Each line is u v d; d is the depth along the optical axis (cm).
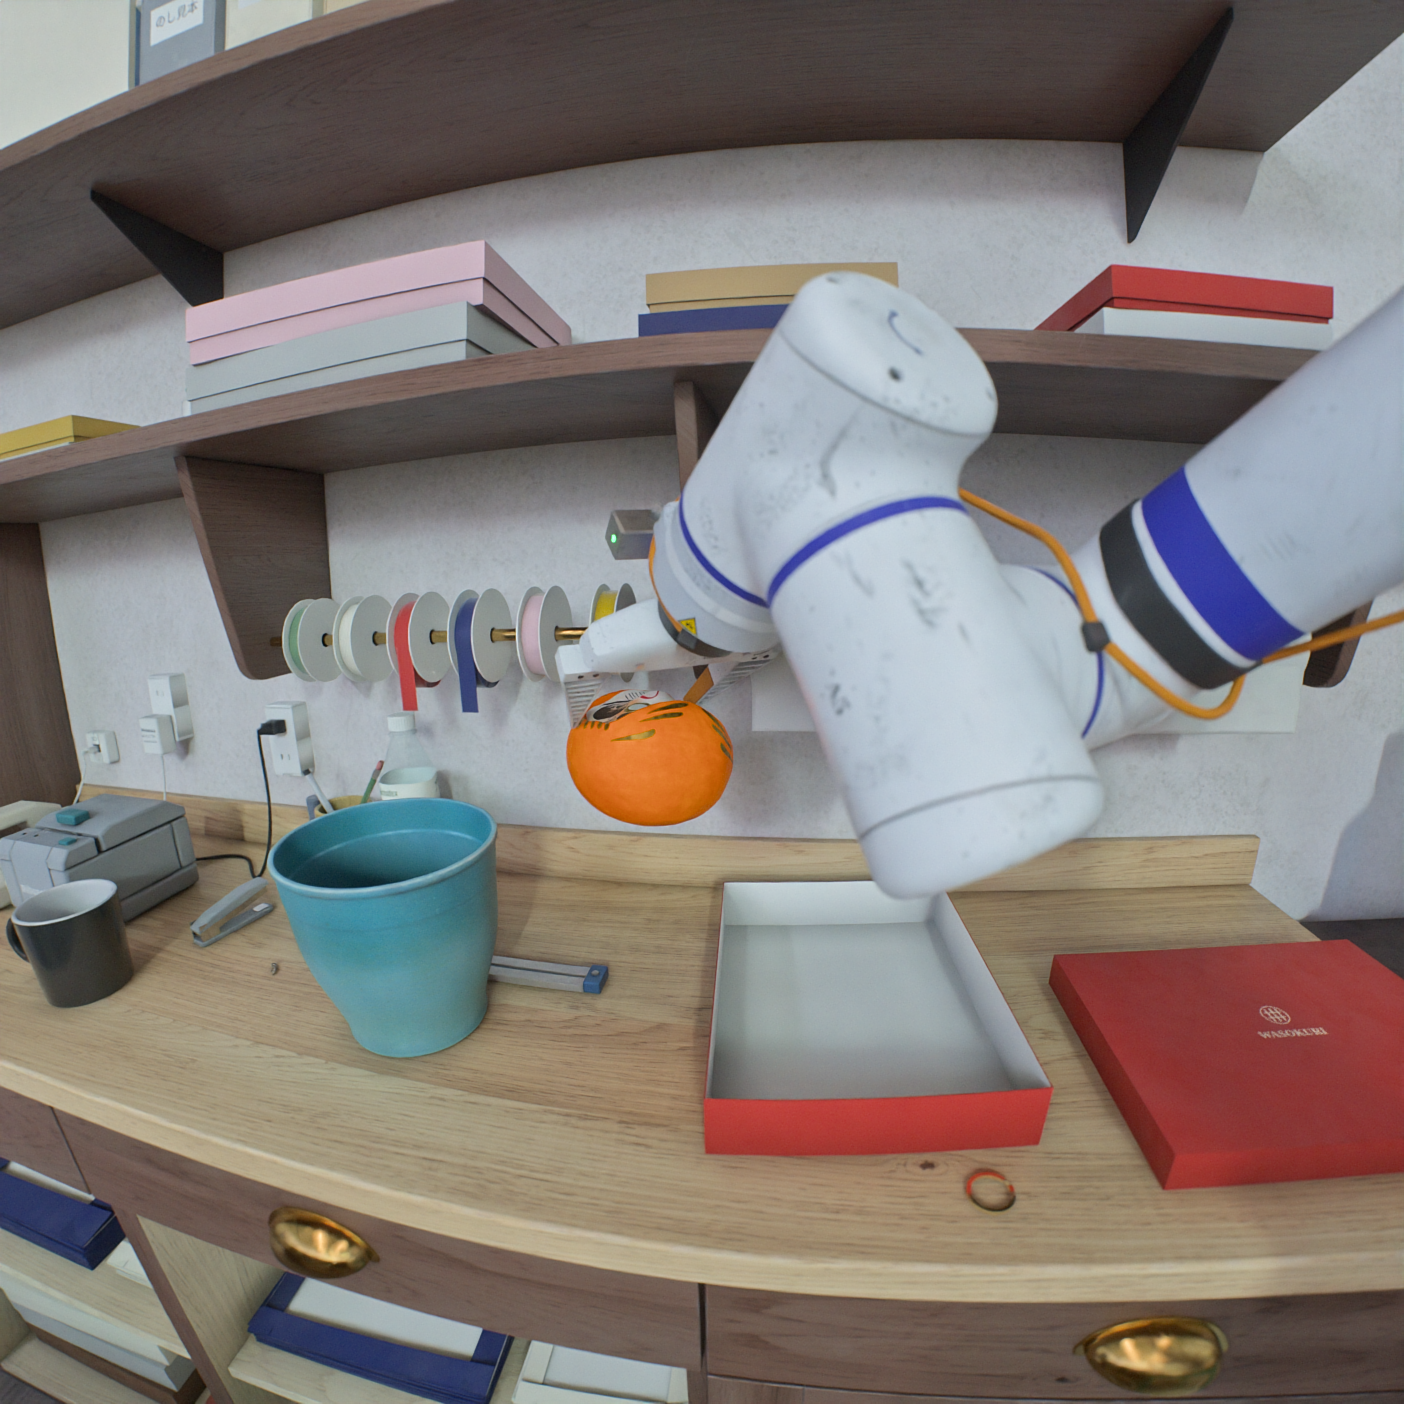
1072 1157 35.6
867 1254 30.9
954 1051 46.7
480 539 73.9
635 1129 40.9
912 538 24.4
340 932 41.2
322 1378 56.5
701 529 32.7
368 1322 60.3
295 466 67.7
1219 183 53.7
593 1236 32.7
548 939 65.3
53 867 55.6
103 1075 41.0
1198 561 24.8
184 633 83.5
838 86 50.2
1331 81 41.2
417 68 45.3
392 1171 36.2
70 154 47.2
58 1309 68.0
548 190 64.5
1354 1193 29.4
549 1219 33.6
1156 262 56.7
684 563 34.9
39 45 53.2
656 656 43.1
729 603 34.6
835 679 25.4
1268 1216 29.3
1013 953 59.1
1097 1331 32.1
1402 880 64.5
